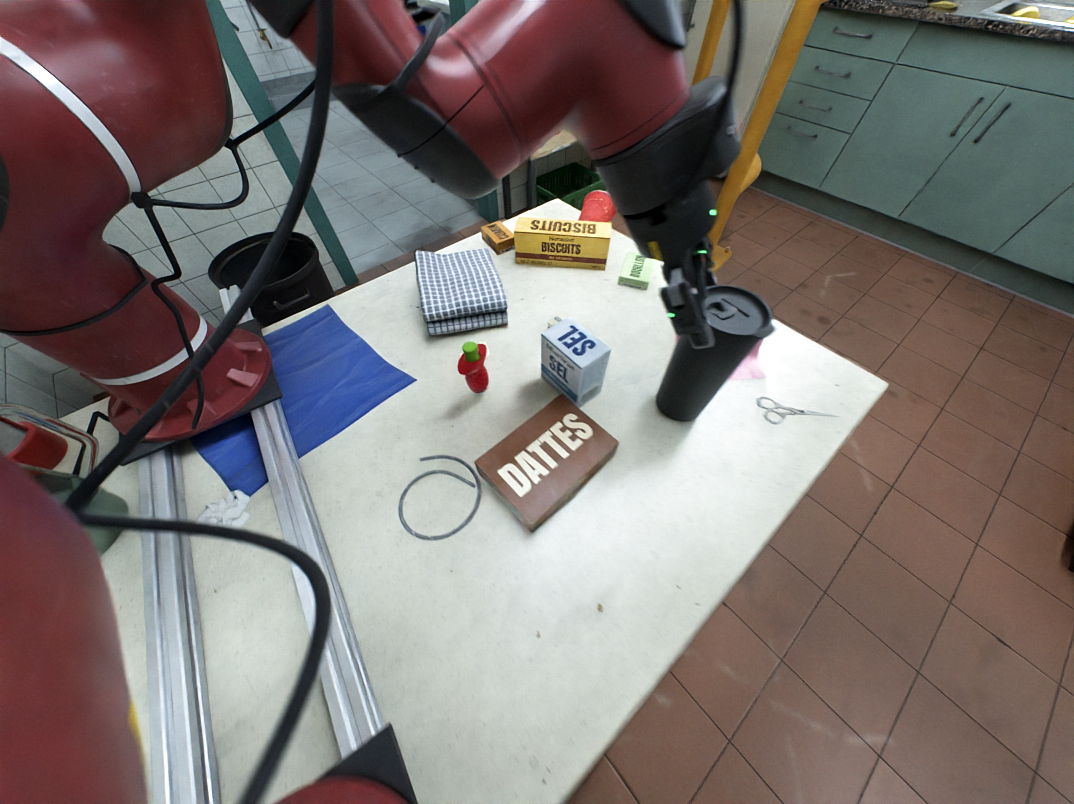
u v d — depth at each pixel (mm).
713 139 246
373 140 2963
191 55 343
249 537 173
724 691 943
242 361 548
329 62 149
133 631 396
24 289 319
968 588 1078
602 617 402
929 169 1789
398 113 211
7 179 267
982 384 1512
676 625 397
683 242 322
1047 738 890
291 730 110
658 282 736
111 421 496
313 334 654
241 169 432
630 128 259
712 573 427
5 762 79
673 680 957
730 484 490
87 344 387
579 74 231
